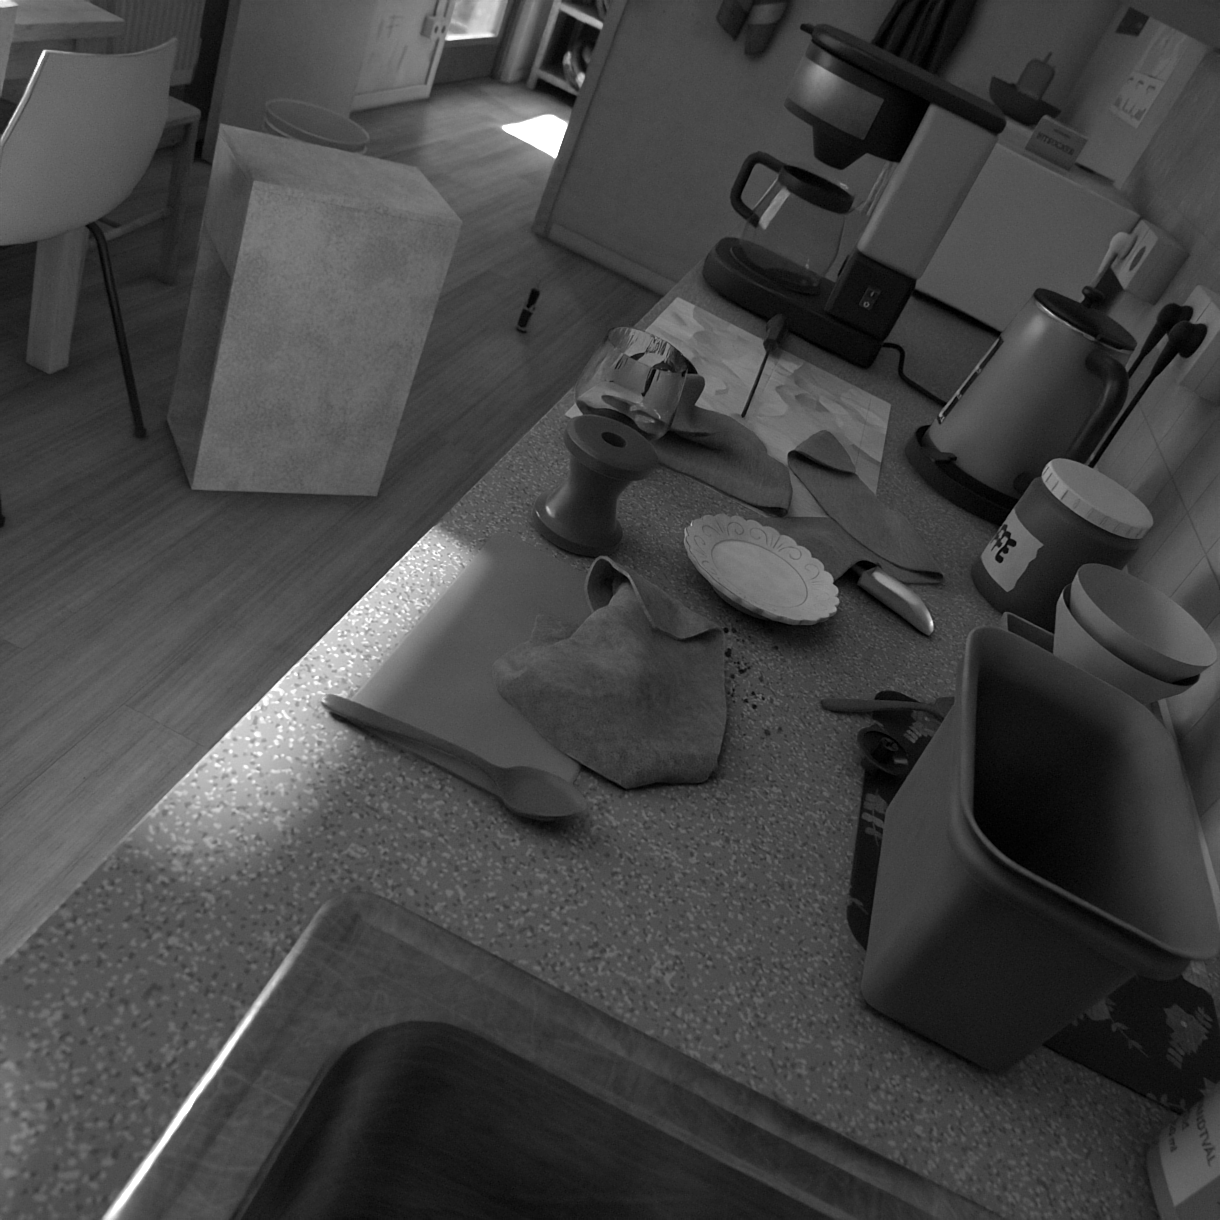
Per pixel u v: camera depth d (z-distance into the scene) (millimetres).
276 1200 442
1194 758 877
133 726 1665
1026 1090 556
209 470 2168
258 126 3706
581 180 4143
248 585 2019
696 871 590
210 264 2142
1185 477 1164
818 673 794
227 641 1885
